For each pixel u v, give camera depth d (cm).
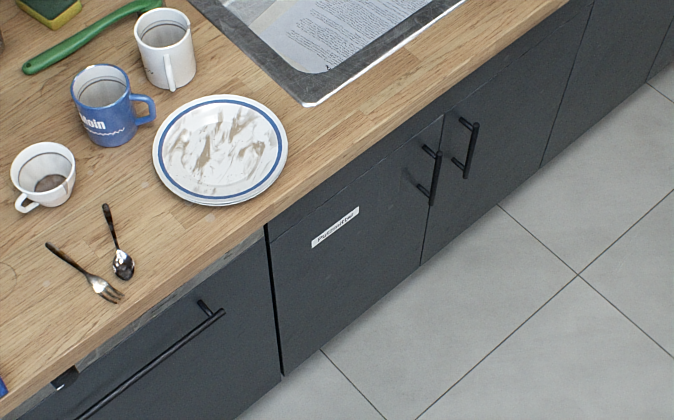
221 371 173.5
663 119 255.1
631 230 236.8
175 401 167.9
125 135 138.4
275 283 164.3
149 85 145.9
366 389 215.0
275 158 135.7
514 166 213.2
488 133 187.7
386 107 143.3
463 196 202.7
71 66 148.1
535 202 241.4
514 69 174.8
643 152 249.4
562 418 211.1
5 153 139.3
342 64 147.6
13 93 145.3
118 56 149.1
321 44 172.1
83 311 125.5
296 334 188.3
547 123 209.1
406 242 197.0
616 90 228.7
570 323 223.4
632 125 254.1
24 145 140.0
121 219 133.1
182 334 151.7
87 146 139.9
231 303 156.7
